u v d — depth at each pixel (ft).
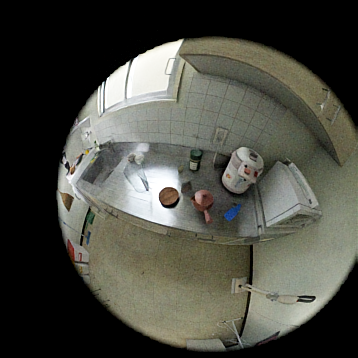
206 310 1.830
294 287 1.041
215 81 0.817
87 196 1.316
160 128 1.597
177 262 2.919
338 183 0.807
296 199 1.033
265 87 0.612
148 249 2.819
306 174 1.909
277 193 1.461
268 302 1.405
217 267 3.177
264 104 1.058
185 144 1.996
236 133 1.703
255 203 2.052
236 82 0.796
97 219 2.235
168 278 2.417
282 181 1.376
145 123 1.413
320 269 0.662
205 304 2.036
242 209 1.823
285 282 1.441
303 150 1.611
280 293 1.307
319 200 1.399
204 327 1.073
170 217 1.380
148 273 2.243
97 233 1.904
